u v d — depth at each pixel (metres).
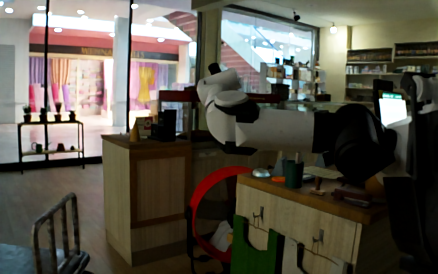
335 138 0.668
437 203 0.573
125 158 2.307
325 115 0.690
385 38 7.605
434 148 0.591
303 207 1.167
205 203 2.330
